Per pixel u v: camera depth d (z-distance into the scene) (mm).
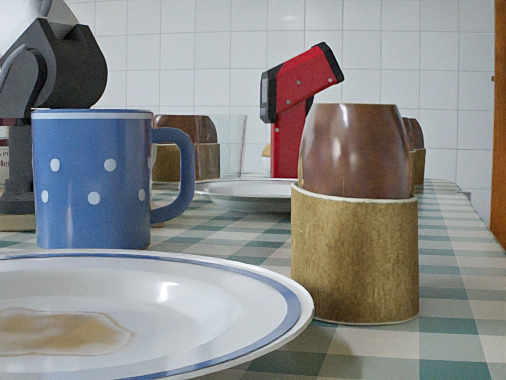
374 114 299
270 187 779
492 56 2560
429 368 242
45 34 565
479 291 357
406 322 301
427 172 2658
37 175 435
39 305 291
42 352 231
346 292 295
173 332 260
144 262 333
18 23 579
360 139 294
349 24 2662
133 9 2838
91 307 291
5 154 716
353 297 294
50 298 304
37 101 574
